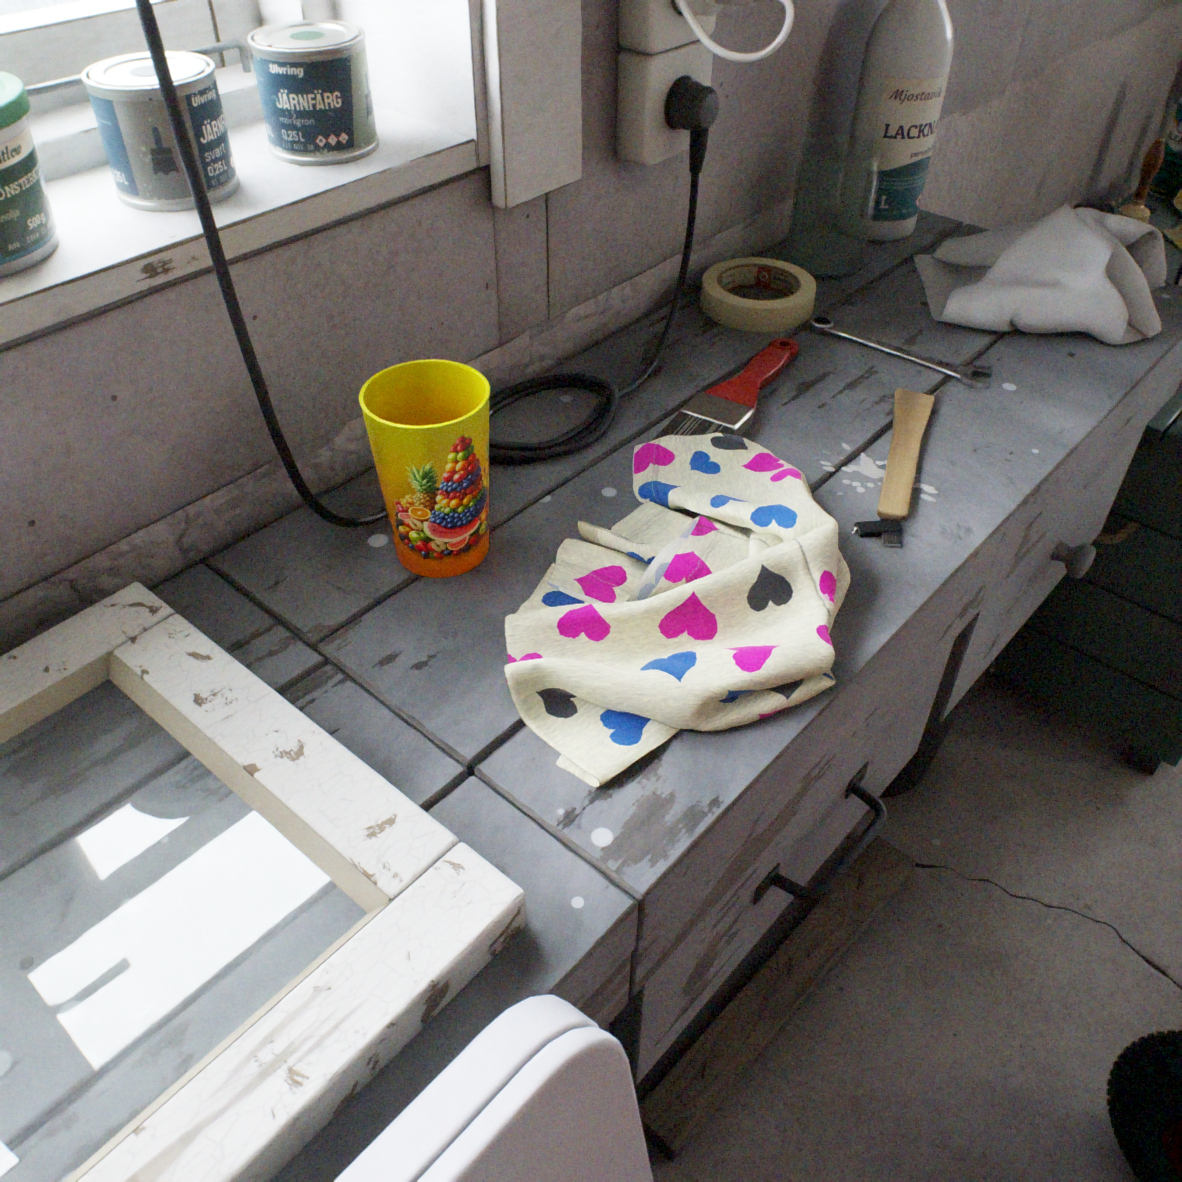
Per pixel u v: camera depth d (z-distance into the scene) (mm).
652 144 834
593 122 820
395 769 581
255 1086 422
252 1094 420
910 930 1340
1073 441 828
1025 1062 1214
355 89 676
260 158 702
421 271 756
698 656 610
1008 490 779
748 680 596
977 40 1258
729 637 646
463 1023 473
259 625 667
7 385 567
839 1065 1211
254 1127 411
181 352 638
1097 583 1409
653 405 866
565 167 792
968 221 1507
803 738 608
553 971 492
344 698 620
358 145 696
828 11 994
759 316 949
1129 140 1919
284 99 666
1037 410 862
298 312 691
